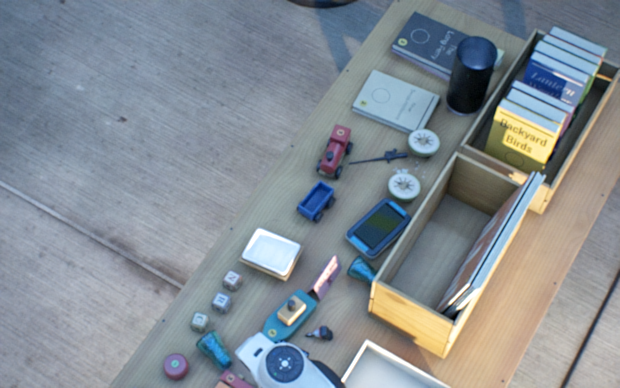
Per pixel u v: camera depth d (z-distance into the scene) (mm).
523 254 2410
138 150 3416
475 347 2291
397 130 2583
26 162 3388
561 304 3151
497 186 2328
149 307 3130
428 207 2317
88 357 3048
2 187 3339
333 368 2262
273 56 3622
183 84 3555
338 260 2359
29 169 3374
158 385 2239
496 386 2246
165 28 3679
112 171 3374
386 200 2443
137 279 3177
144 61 3604
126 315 3116
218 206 3311
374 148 2555
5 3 3725
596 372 3042
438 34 2689
